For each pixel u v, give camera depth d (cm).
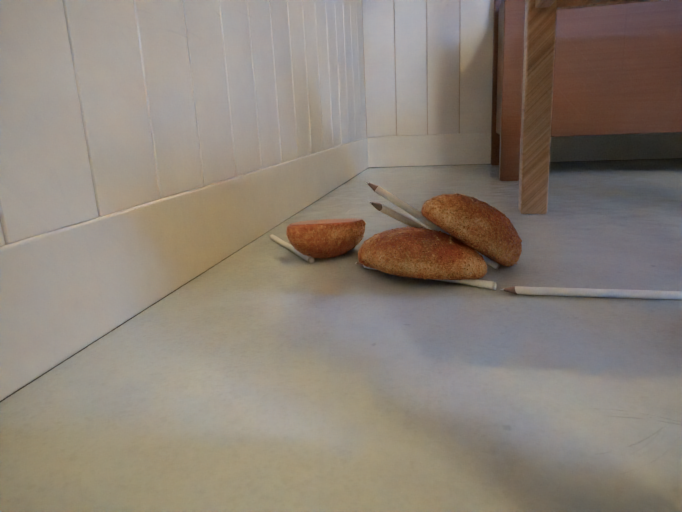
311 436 30.4
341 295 53.9
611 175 131.4
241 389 36.1
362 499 25.2
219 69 69.0
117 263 48.1
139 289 51.5
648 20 116.6
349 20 149.4
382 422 31.4
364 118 173.8
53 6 40.8
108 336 46.4
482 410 32.1
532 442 28.8
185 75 60.4
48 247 40.0
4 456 30.0
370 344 42.1
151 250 53.5
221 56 69.5
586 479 25.8
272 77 88.4
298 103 102.8
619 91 121.3
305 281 59.1
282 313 49.8
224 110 70.5
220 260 69.0
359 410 32.8
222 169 70.0
